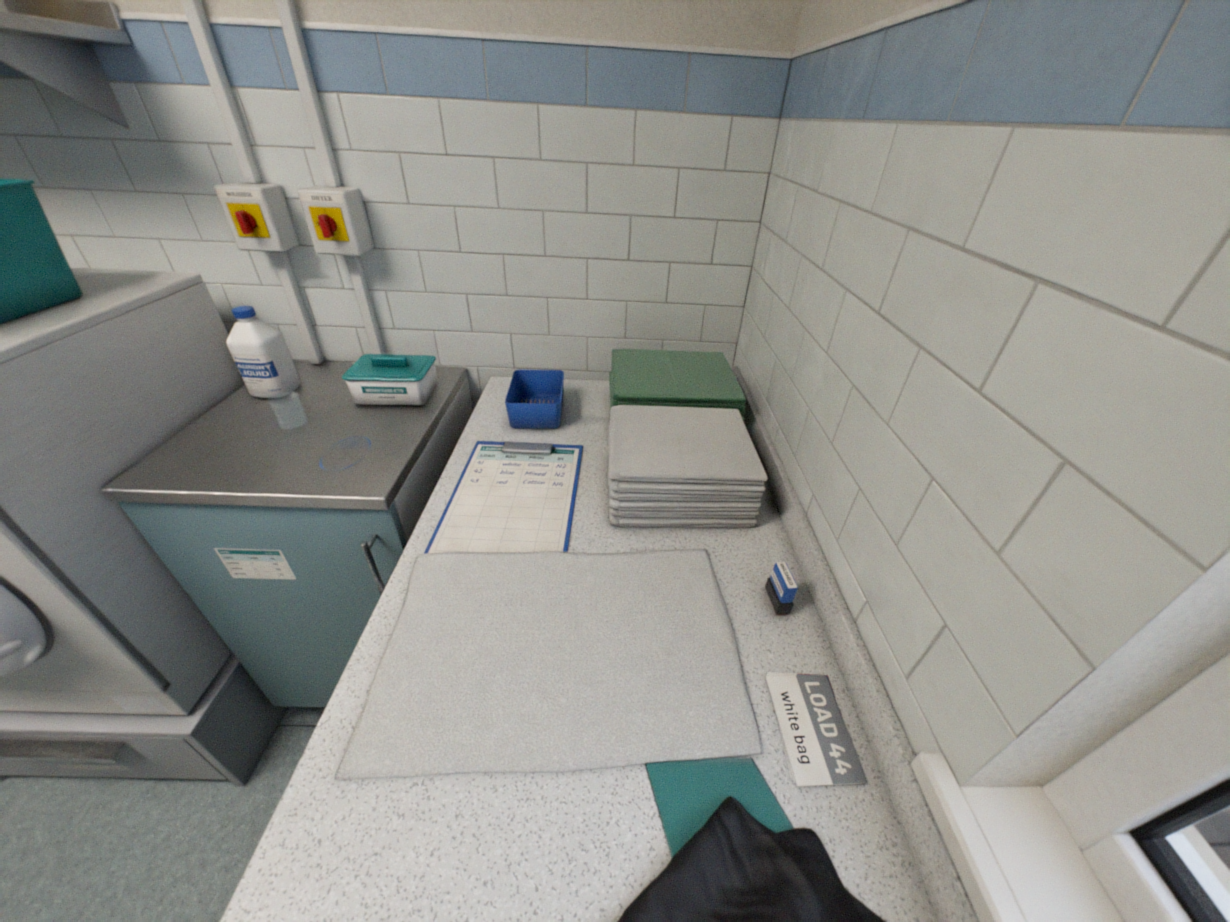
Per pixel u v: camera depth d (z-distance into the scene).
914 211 0.516
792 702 0.573
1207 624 0.280
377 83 0.922
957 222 0.450
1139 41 0.293
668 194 1.042
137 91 0.924
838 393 0.677
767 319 1.005
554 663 0.598
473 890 0.422
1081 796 0.385
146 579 0.948
